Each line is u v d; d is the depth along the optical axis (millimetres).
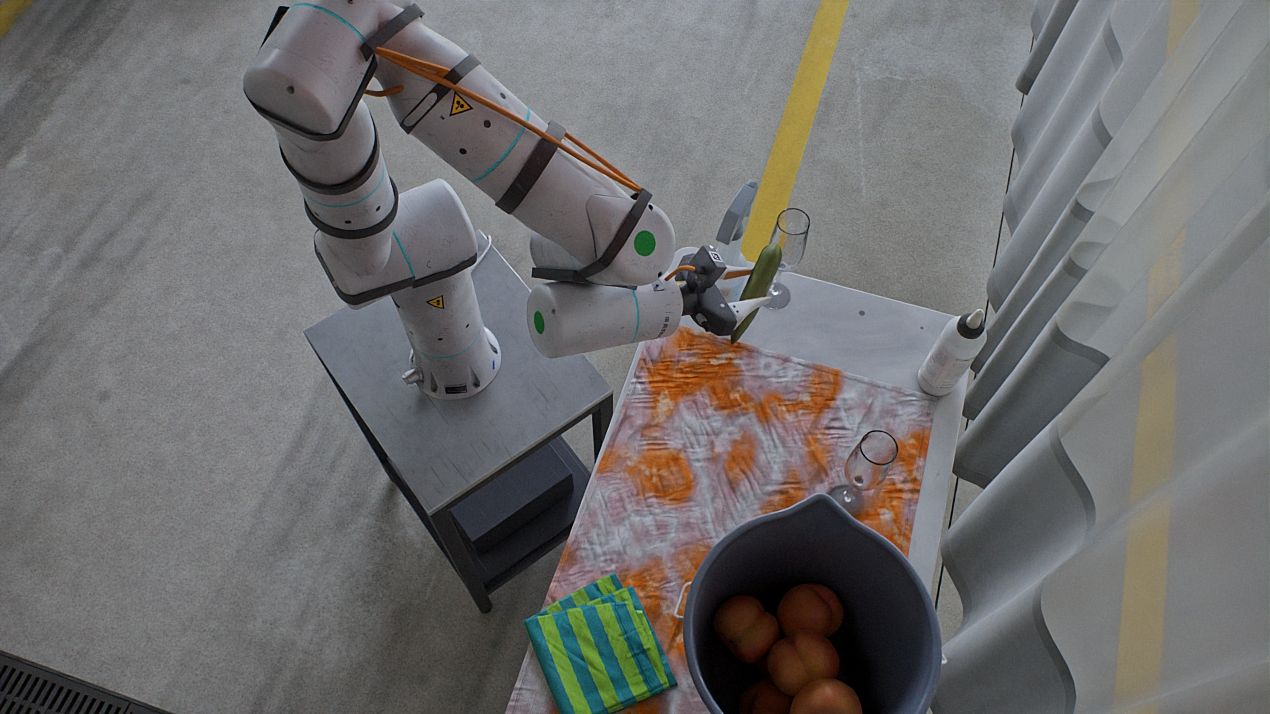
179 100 2866
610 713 1343
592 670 1364
